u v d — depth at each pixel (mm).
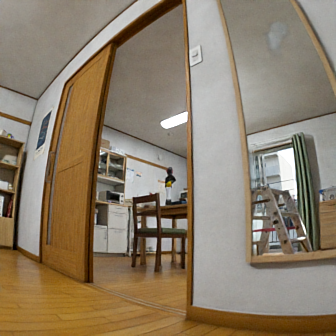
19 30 1958
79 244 1488
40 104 3176
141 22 1721
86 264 1417
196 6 1214
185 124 4447
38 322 587
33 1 1622
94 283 1410
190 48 1153
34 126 3083
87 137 1720
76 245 1514
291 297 591
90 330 622
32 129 3138
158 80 3157
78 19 2001
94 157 1649
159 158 5439
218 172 889
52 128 2372
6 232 2470
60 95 2491
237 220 792
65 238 1660
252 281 696
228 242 794
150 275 1959
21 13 1728
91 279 1412
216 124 942
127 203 4266
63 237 1687
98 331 624
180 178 5931
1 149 2849
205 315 761
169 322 771
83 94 2020
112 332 633
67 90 2397
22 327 507
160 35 2331
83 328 628
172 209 2642
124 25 1819
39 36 2132
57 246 1742
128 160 4770
